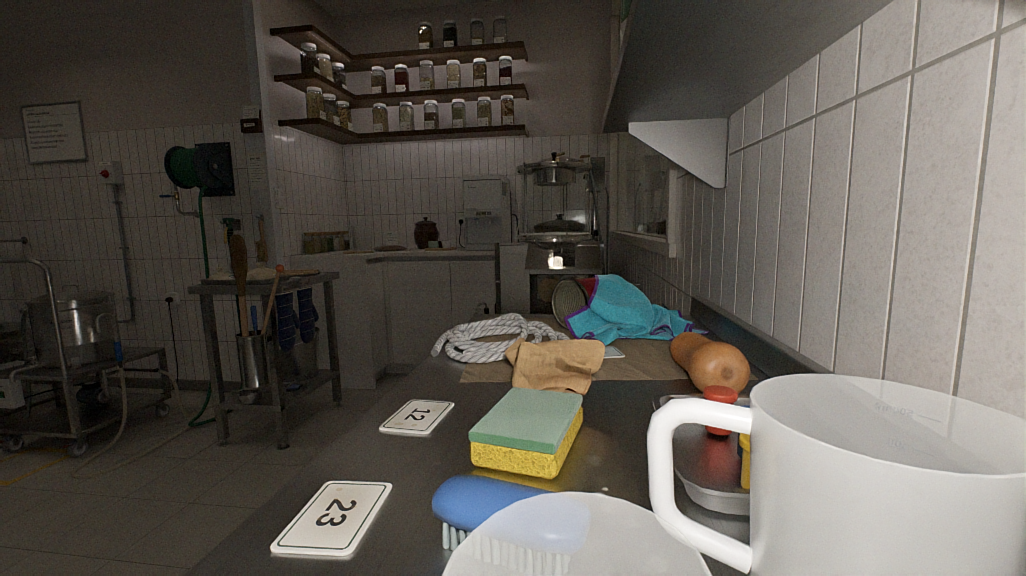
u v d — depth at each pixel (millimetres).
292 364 2372
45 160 2820
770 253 562
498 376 537
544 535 222
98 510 1658
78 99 2730
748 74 504
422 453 359
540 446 312
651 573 230
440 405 450
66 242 2895
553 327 786
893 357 342
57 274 2941
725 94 583
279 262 2719
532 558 230
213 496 1739
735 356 437
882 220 354
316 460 351
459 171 3366
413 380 531
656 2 335
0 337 2207
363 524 271
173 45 2592
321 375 2500
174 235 2774
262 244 2657
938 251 299
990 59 259
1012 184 246
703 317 777
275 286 1919
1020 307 242
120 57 2650
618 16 2920
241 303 1823
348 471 334
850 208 396
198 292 2013
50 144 2798
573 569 234
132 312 2871
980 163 267
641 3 336
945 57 292
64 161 2794
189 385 2916
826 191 435
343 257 2771
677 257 1085
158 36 2597
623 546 250
